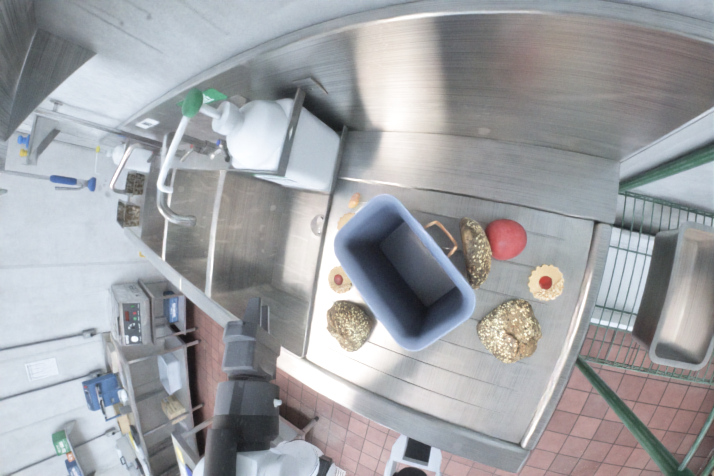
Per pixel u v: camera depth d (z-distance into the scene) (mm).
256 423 209
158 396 2227
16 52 104
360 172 469
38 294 1081
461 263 400
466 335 391
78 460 1127
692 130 166
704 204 303
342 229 337
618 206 542
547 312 337
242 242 790
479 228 308
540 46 154
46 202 1100
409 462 526
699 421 584
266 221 880
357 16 185
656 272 351
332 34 201
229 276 759
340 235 341
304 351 522
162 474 2086
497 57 186
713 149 155
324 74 280
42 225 1092
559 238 333
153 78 332
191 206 965
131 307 1601
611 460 780
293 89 331
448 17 156
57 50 167
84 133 827
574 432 900
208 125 555
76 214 1351
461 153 390
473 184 382
